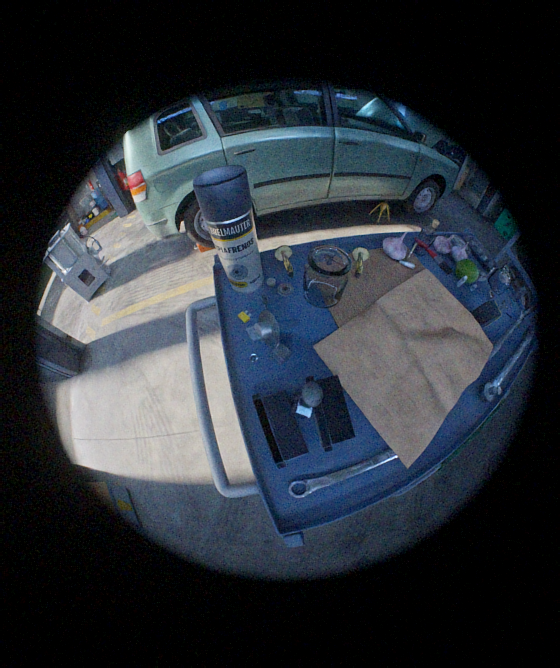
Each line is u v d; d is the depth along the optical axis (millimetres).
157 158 712
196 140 718
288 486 197
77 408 949
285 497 189
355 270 341
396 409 228
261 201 1311
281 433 215
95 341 1236
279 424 220
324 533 690
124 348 1209
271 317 246
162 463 869
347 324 290
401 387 241
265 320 261
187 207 1164
